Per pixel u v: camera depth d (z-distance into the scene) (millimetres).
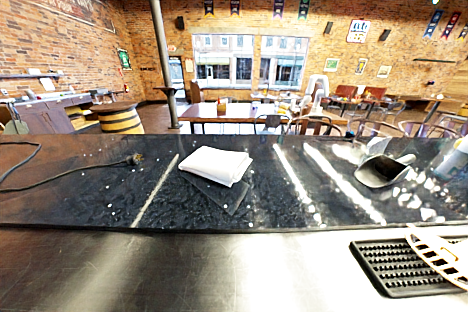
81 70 4019
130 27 5872
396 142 649
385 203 322
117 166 440
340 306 182
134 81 6439
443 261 222
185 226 270
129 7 5546
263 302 187
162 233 270
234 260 233
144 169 429
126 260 226
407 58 6553
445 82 7093
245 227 271
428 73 6879
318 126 1147
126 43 5841
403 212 299
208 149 449
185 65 6644
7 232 255
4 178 374
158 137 649
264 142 616
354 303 184
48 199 314
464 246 224
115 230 269
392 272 211
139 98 6845
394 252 230
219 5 5609
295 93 7376
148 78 6894
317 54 6499
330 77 6992
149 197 331
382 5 5597
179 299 188
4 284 189
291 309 181
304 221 283
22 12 2742
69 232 262
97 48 4513
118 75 5464
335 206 315
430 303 181
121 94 5653
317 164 469
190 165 392
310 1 5563
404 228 280
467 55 6467
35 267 210
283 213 300
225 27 5972
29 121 2593
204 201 326
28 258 220
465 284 188
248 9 5687
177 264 225
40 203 303
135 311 175
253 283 206
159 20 2841
